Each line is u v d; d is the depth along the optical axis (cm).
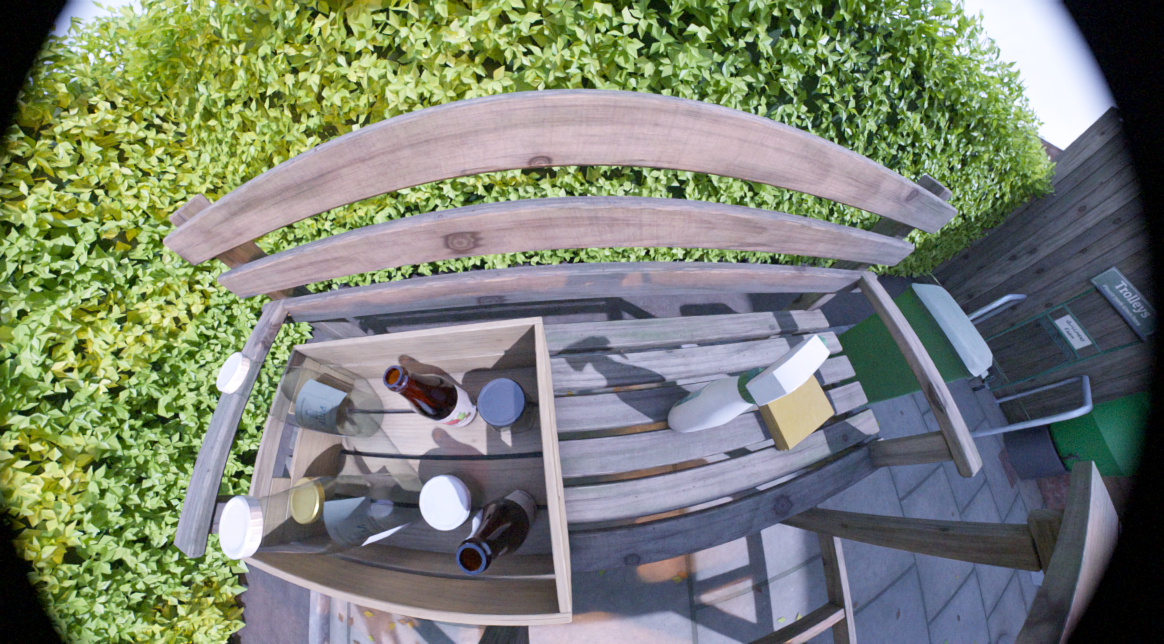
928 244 82.2
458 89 44.3
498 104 12.9
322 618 33.6
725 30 32.1
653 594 47.1
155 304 25.4
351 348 27.9
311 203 16.0
